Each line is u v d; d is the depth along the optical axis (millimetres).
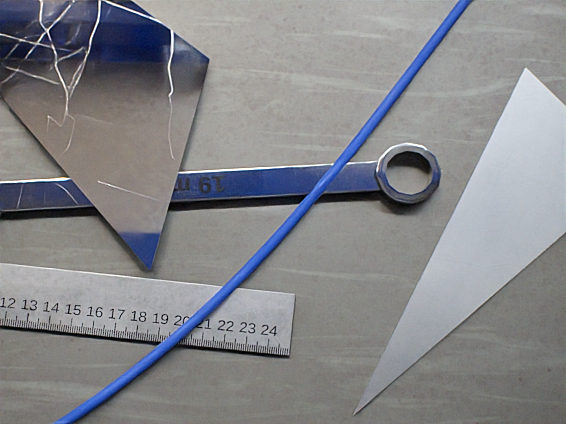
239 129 416
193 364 401
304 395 400
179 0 424
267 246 403
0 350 400
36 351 401
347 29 423
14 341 401
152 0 423
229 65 420
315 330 404
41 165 412
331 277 407
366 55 422
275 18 423
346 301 406
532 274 409
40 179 405
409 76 415
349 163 408
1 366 400
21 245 407
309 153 415
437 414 400
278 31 422
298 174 407
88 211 410
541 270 409
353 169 408
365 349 403
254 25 423
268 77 419
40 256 406
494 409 400
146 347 402
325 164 408
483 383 402
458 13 419
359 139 410
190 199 405
